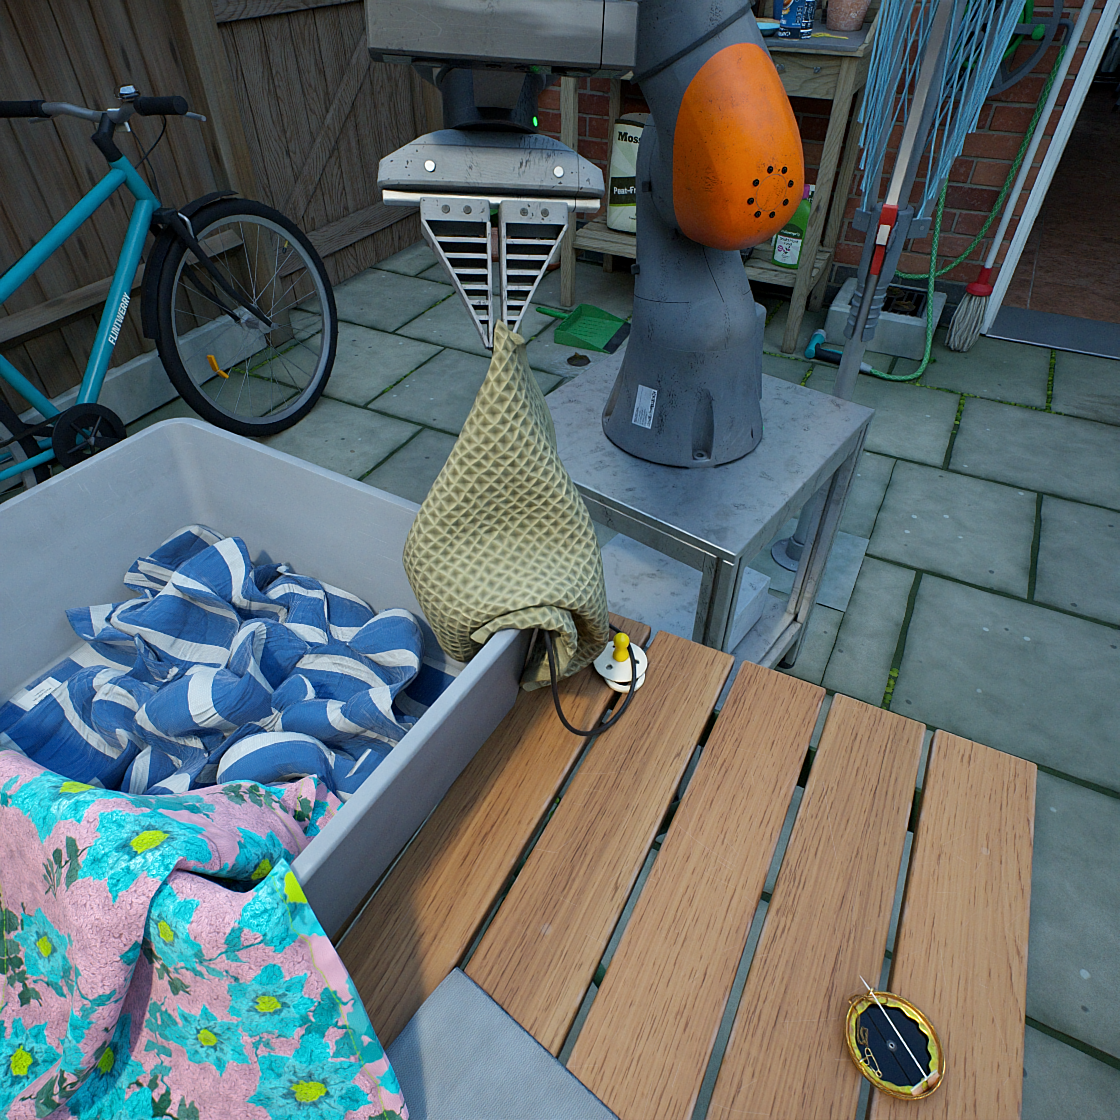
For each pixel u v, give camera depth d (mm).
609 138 2859
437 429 2276
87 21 1896
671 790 549
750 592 1385
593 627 542
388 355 2618
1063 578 1791
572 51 364
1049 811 1346
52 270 1984
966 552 1858
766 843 520
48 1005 416
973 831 528
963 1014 444
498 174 434
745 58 793
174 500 689
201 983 359
